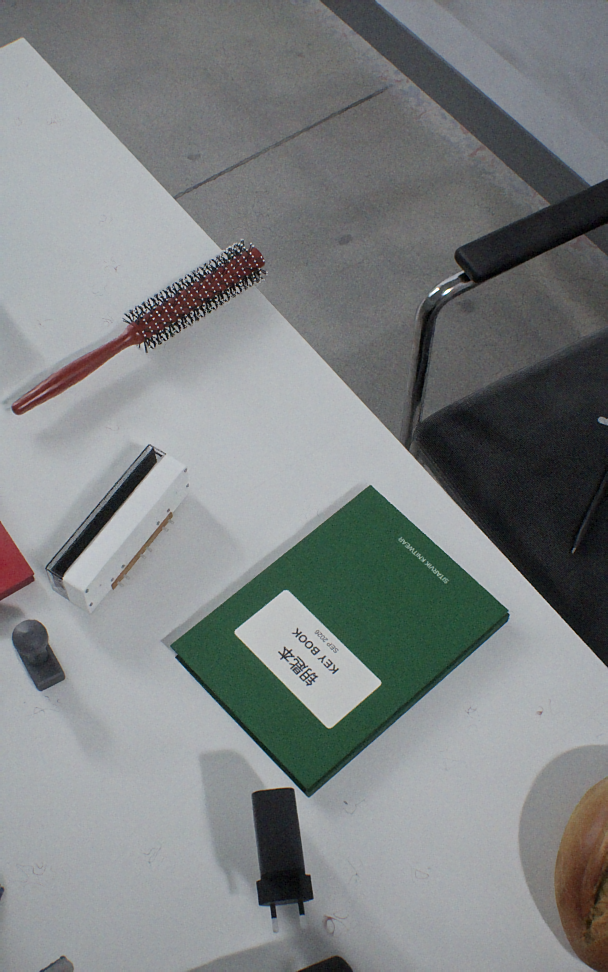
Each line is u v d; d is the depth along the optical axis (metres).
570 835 0.915
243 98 2.406
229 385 1.171
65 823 0.973
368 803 0.981
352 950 0.926
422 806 0.979
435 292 1.355
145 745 1.004
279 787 0.987
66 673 1.034
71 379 1.143
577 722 1.012
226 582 1.074
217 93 2.413
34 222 1.268
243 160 2.328
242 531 1.097
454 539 1.093
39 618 1.058
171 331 1.187
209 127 2.369
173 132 2.363
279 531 1.097
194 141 2.352
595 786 0.941
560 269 2.201
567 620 1.341
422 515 1.105
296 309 2.160
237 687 1.009
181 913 0.939
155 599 1.066
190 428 1.149
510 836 0.967
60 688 1.027
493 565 1.081
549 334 2.133
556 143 2.178
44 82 1.367
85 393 1.167
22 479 1.123
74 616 1.059
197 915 0.939
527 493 1.410
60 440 1.143
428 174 2.310
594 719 1.013
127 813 0.977
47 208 1.277
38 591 1.070
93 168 1.304
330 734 0.990
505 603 1.063
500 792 0.984
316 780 0.972
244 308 1.214
